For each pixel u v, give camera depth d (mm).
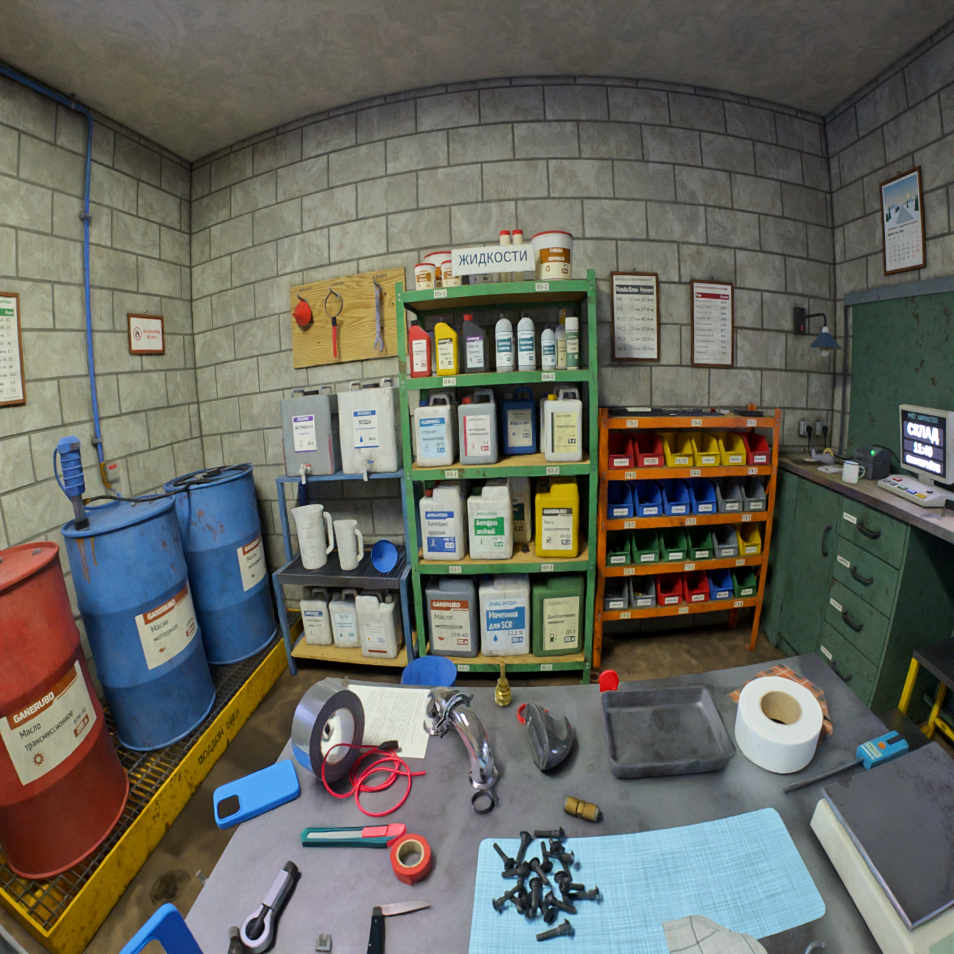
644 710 696
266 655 2144
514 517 2218
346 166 2134
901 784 349
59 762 834
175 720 1455
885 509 1252
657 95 1920
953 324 1145
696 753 583
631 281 2136
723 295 2096
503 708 749
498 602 2119
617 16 1470
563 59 1813
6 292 1024
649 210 2061
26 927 633
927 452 1197
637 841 469
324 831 491
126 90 1321
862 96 1444
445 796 570
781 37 1333
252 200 2200
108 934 771
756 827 439
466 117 2040
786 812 445
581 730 679
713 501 2034
